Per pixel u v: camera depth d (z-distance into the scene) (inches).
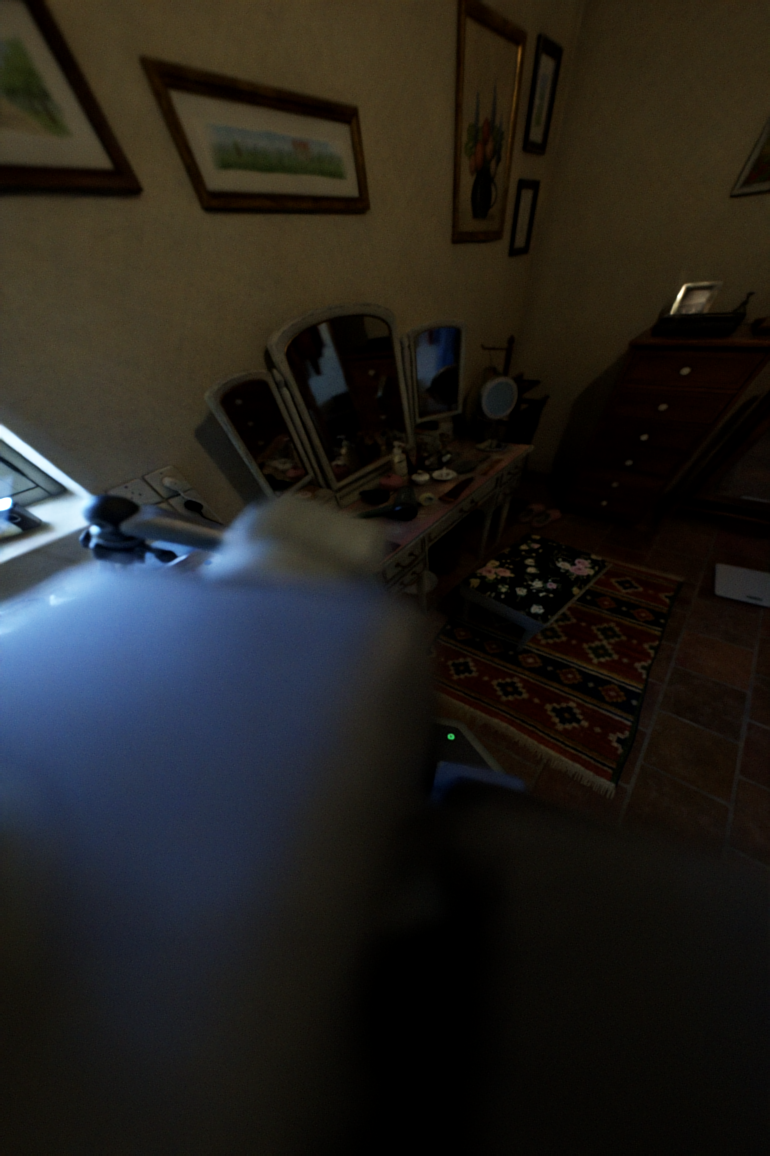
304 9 23.55
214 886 2.55
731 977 2.79
